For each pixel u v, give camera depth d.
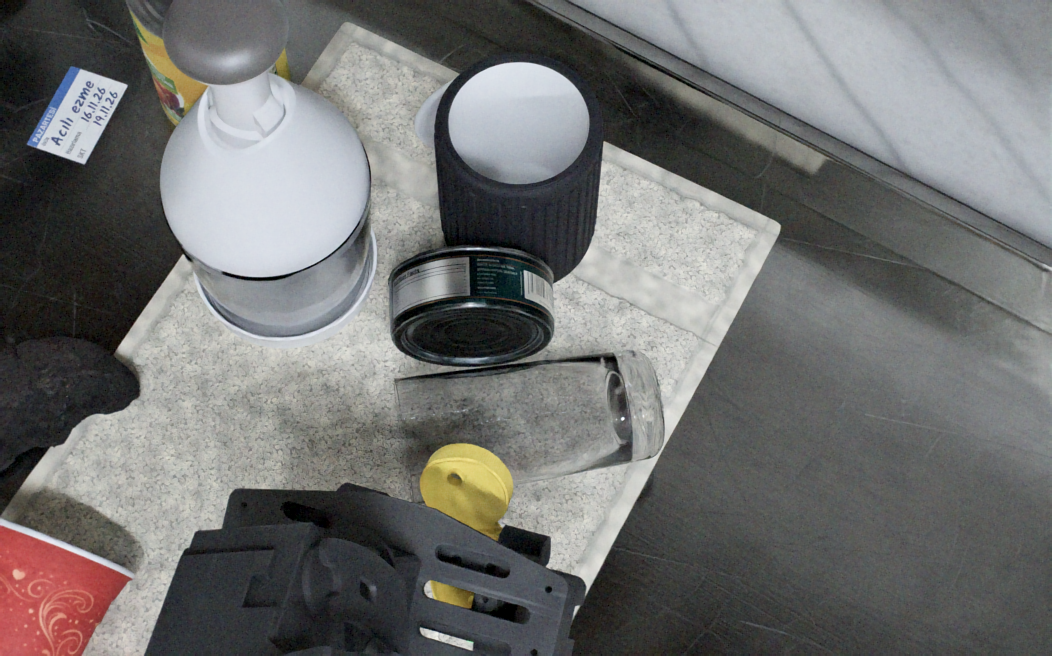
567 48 0.988
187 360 0.940
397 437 0.922
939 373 0.945
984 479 0.921
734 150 0.979
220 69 0.734
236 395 0.931
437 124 0.868
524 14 0.983
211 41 0.735
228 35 0.736
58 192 0.985
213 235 0.834
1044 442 0.929
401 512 0.697
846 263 0.972
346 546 0.603
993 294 0.953
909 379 0.944
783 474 0.921
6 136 1.000
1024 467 0.924
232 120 0.793
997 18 0.789
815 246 0.976
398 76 1.014
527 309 0.873
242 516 0.720
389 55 1.020
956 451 0.927
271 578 0.578
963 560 0.902
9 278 0.963
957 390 0.941
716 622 0.888
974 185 0.904
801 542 0.905
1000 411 0.936
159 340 0.944
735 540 0.906
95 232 0.975
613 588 0.894
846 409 0.936
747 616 0.889
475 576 0.684
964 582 0.897
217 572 0.583
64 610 0.823
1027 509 0.914
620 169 0.990
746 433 0.930
